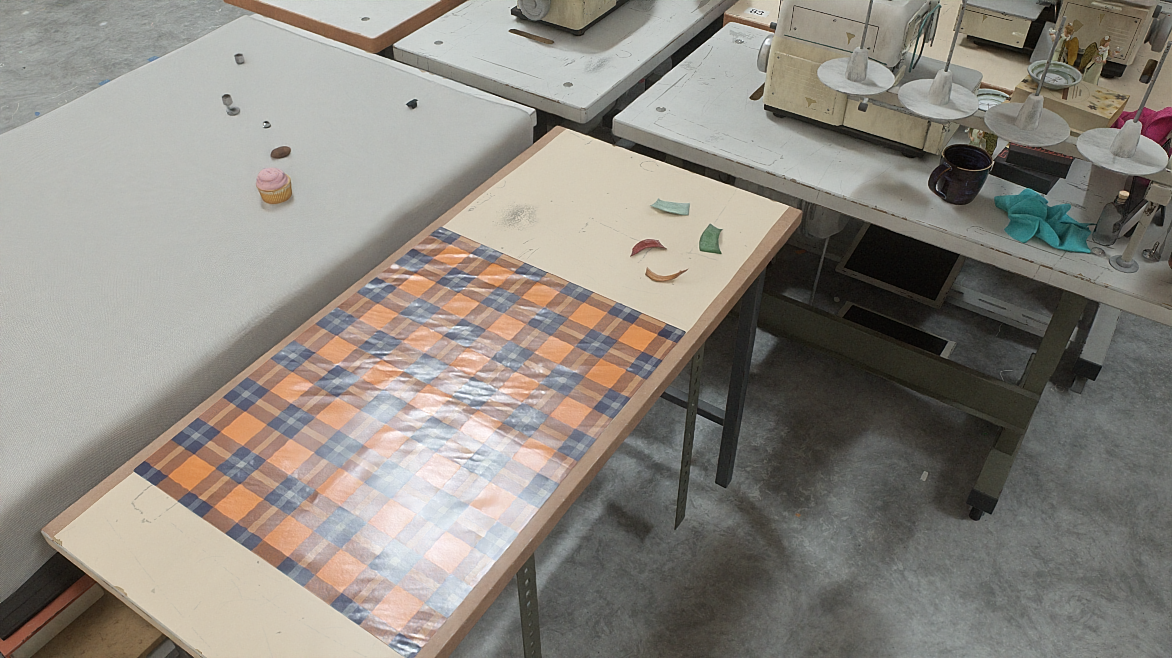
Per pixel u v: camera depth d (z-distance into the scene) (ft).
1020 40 6.924
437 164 5.951
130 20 13.298
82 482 4.355
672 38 7.367
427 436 4.425
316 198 5.718
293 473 4.271
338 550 3.972
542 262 5.363
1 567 4.124
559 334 4.925
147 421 4.517
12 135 6.269
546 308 5.074
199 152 6.102
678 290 5.179
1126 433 7.648
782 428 7.714
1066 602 6.539
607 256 5.399
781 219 5.642
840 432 7.678
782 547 6.884
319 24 7.657
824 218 6.597
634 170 6.034
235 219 5.570
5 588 4.167
